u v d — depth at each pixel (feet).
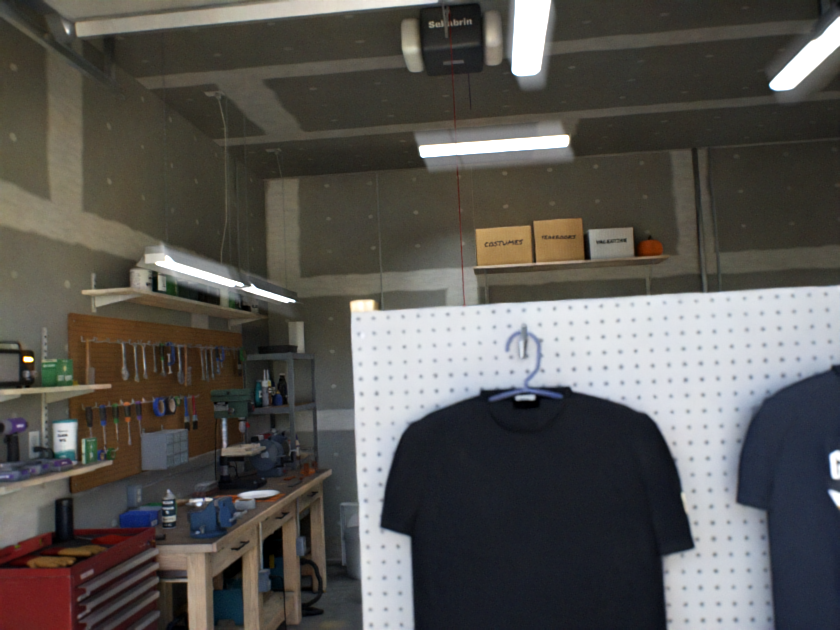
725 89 16.619
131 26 8.679
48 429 11.114
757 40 14.070
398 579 4.041
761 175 21.187
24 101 10.953
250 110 16.566
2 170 10.370
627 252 20.274
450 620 3.785
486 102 16.761
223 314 17.415
